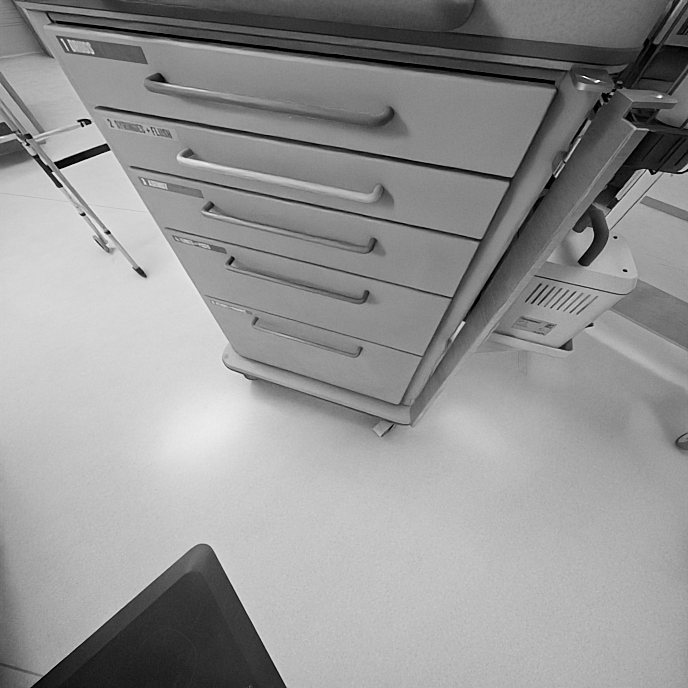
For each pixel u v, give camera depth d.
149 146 0.452
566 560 0.928
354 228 0.454
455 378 1.281
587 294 0.432
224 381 1.252
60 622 0.826
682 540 0.964
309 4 0.232
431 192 0.372
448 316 0.573
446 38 0.261
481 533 0.964
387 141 0.340
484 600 0.870
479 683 0.776
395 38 0.272
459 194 0.363
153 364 1.291
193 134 0.412
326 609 0.852
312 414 1.178
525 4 0.234
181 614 0.831
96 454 1.077
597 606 0.868
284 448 1.102
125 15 0.328
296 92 0.329
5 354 1.304
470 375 1.291
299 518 0.977
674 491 1.046
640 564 0.926
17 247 1.703
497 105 0.284
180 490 1.017
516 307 0.494
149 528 0.954
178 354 1.322
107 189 2.060
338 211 0.443
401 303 0.560
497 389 1.256
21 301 1.477
